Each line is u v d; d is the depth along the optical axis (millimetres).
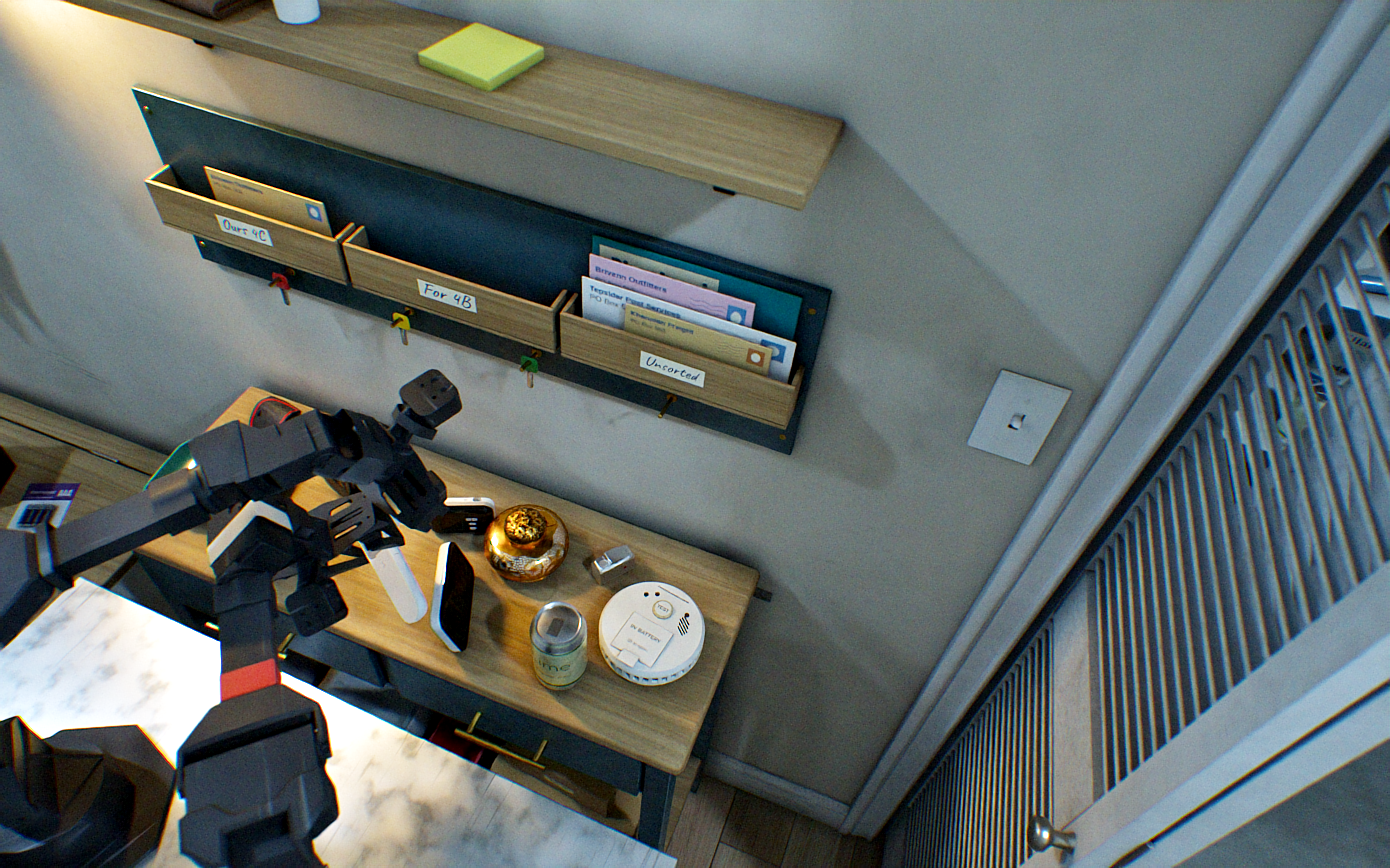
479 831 1060
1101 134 704
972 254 819
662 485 1241
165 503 776
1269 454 721
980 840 1210
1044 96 700
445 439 1359
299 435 802
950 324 882
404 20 829
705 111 762
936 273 847
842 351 957
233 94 1014
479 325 1062
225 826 625
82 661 1158
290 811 635
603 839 1064
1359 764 2002
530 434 1270
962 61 704
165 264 1302
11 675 1140
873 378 967
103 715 1115
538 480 1345
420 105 929
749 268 915
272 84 982
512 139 917
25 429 1739
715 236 911
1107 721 913
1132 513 977
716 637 1191
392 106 943
